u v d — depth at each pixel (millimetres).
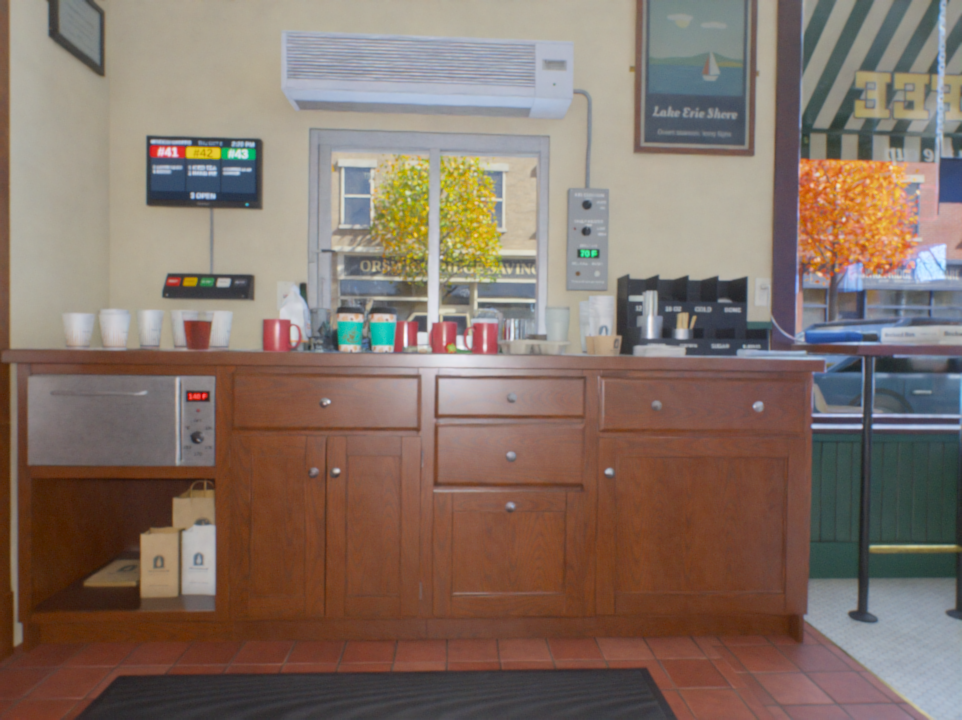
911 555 2495
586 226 2357
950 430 2472
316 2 2350
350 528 1817
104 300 2298
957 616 2119
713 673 1744
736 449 1864
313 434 1817
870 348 2034
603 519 1847
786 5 2424
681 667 1775
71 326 1874
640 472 1859
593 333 2158
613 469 1845
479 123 2391
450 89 2184
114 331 1872
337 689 1627
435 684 1657
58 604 1845
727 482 1874
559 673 1721
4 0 1740
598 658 1819
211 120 2338
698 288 2401
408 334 1912
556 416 1836
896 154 3745
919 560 2497
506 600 1837
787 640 1949
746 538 1880
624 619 1953
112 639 1872
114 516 2261
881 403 5900
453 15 2377
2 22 1733
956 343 2061
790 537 1878
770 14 2441
